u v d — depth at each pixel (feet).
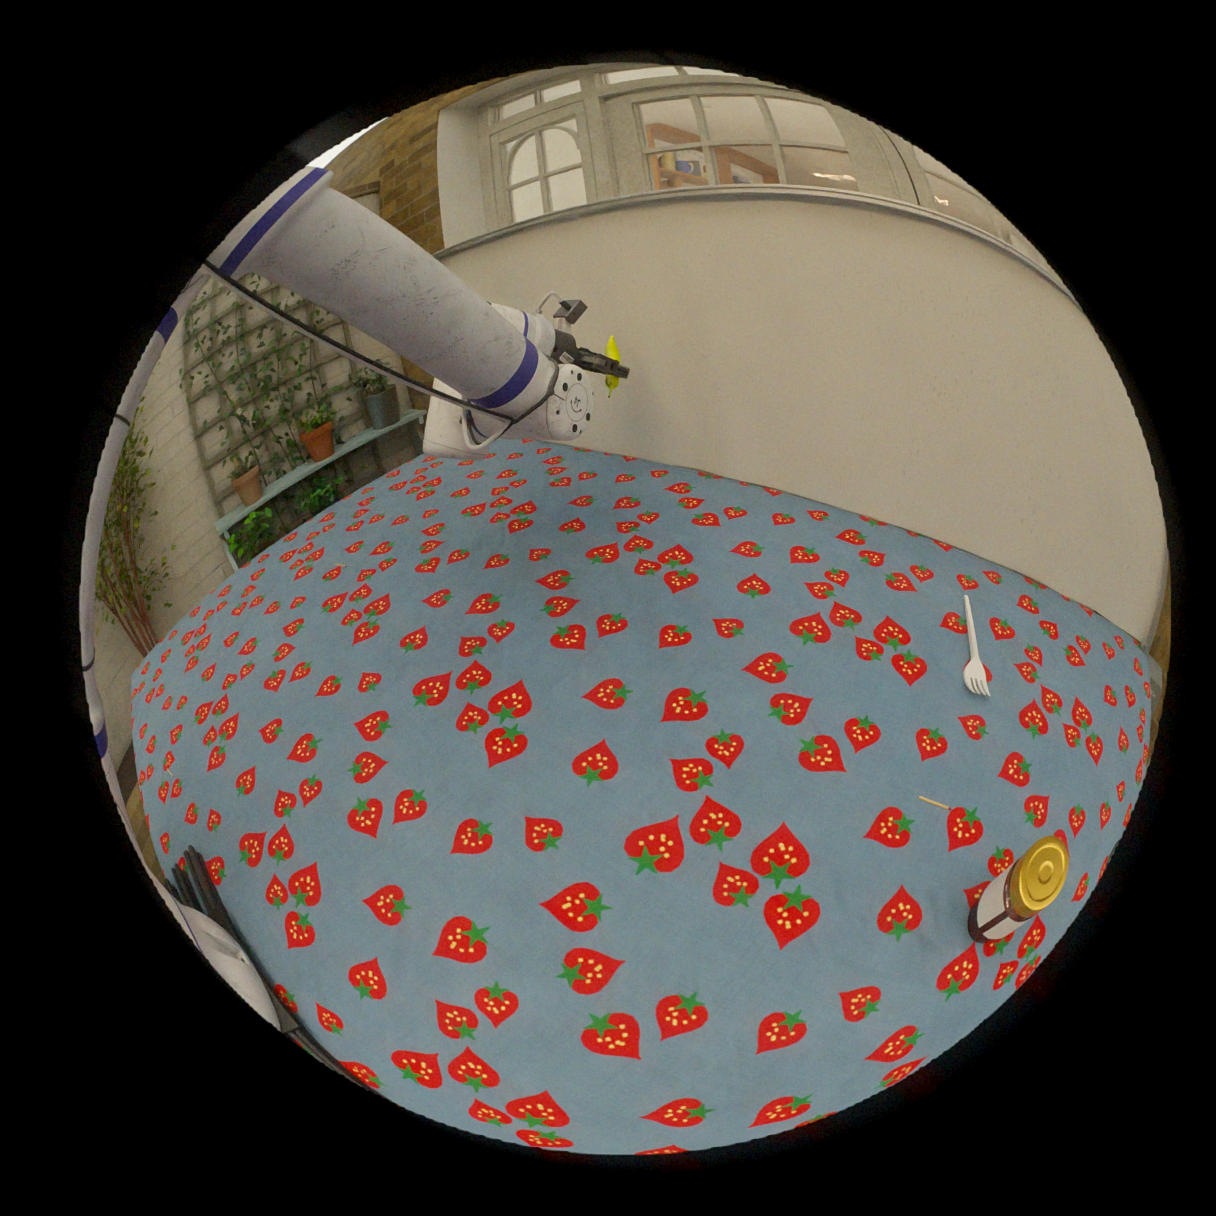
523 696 1.878
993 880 0.909
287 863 1.277
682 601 2.226
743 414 2.826
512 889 1.270
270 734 1.774
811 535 2.550
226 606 2.700
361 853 1.351
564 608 2.270
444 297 1.185
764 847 1.307
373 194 3.891
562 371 1.784
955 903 0.990
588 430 3.685
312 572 2.848
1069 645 1.650
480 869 1.324
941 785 1.334
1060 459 1.606
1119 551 1.466
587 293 2.924
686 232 2.235
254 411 4.216
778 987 0.949
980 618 1.907
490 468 3.727
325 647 2.223
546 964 1.076
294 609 2.534
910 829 1.244
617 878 1.285
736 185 1.786
